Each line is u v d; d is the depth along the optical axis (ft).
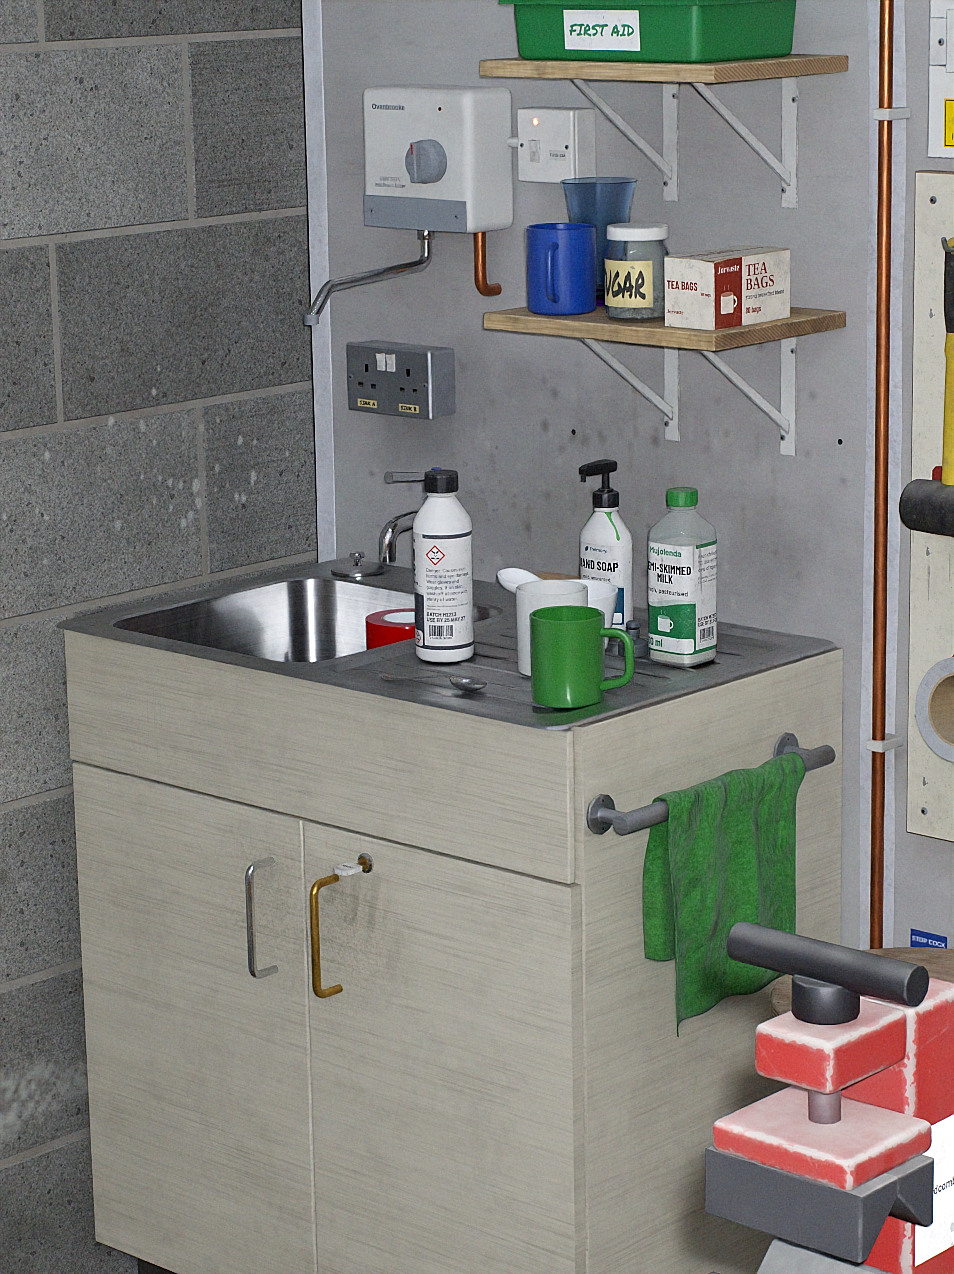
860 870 11.916
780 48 11.176
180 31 12.622
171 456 12.907
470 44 12.498
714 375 11.964
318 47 13.061
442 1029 11.336
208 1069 12.272
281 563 13.473
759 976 11.244
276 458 13.352
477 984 11.173
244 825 11.868
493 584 12.873
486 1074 11.224
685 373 12.058
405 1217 11.652
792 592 11.898
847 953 4.196
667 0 10.826
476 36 12.469
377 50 12.845
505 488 12.802
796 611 11.902
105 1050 12.692
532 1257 11.234
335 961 11.659
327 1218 11.952
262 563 13.389
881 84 11.060
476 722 10.932
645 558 12.363
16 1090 12.767
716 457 12.030
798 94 11.466
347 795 11.443
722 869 11.051
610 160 12.120
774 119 11.559
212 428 13.056
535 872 10.870
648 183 12.013
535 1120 11.098
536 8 11.267
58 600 12.566
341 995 11.671
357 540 13.439
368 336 13.175
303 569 13.253
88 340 12.492
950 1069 4.371
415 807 11.215
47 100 12.169
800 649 11.670
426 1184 11.542
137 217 12.589
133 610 12.540
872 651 11.690
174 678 11.979
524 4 11.301
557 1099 11.006
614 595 11.694
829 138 11.408
